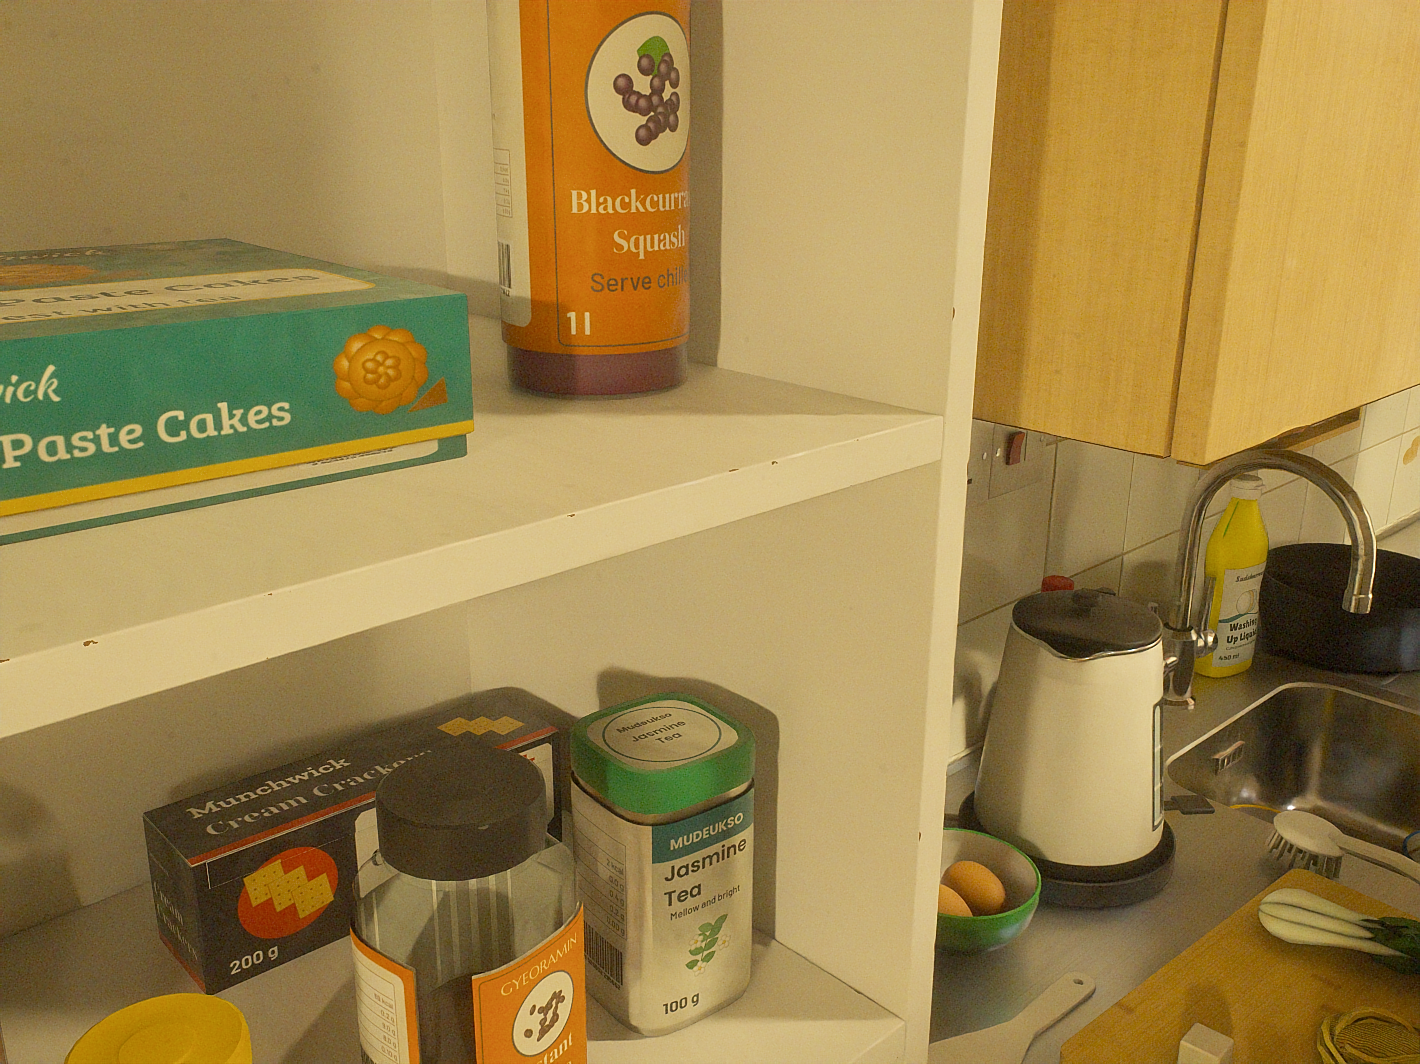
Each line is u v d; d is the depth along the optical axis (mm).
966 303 505
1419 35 695
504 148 513
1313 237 667
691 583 647
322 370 409
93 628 310
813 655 595
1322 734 1491
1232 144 602
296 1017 603
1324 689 1481
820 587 583
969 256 499
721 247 582
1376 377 769
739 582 621
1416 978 966
